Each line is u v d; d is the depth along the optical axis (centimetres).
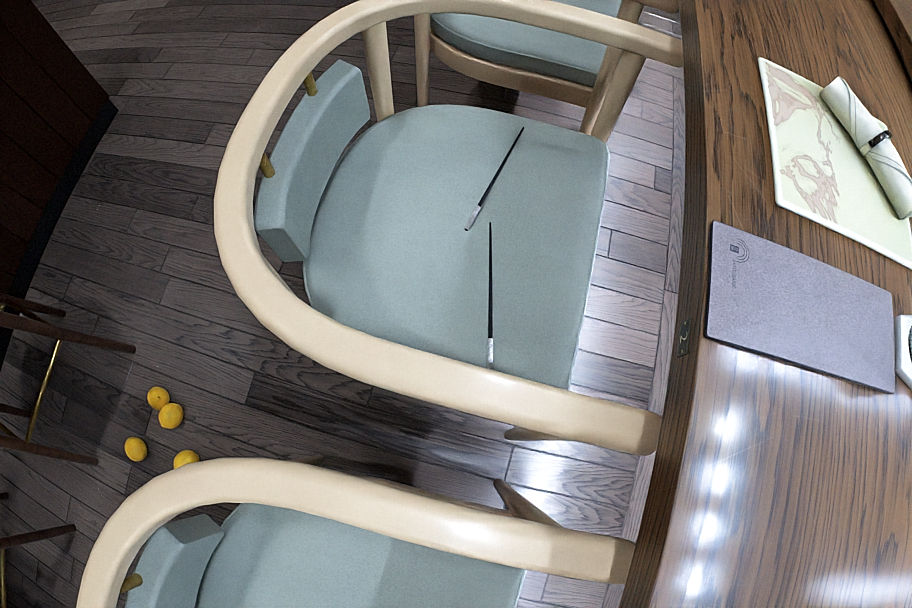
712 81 39.6
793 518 28.1
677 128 128.9
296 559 55.1
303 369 107.4
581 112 129.3
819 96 38.6
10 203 96.3
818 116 37.7
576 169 71.6
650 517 31.6
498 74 87.5
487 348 63.4
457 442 103.2
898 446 29.3
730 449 29.8
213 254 115.6
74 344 108.2
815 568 26.8
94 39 145.8
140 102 132.5
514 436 83.9
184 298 112.1
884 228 34.1
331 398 105.6
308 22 141.1
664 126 129.1
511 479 100.9
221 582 53.8
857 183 35.4
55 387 104.5
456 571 55.1
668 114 130.4
